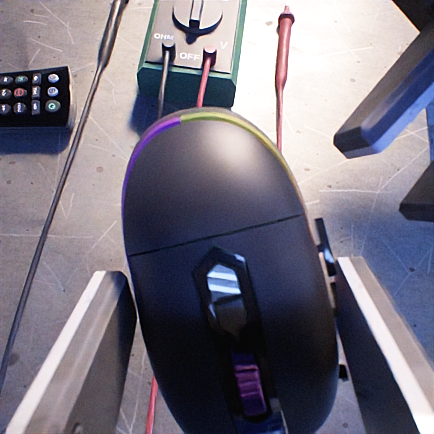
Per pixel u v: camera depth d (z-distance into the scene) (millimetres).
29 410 70
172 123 107
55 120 283
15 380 236
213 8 300
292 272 93
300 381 96
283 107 319
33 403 71
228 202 91
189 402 99
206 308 94
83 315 93
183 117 108
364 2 367
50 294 255
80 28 335
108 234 272
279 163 101
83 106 308
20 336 245
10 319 248
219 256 92
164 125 107
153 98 314
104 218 276
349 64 339
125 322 107
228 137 99
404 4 138
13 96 284
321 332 96
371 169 303
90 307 96
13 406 231
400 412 68
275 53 338
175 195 93
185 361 96
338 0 365
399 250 281
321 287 99
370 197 294
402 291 270
